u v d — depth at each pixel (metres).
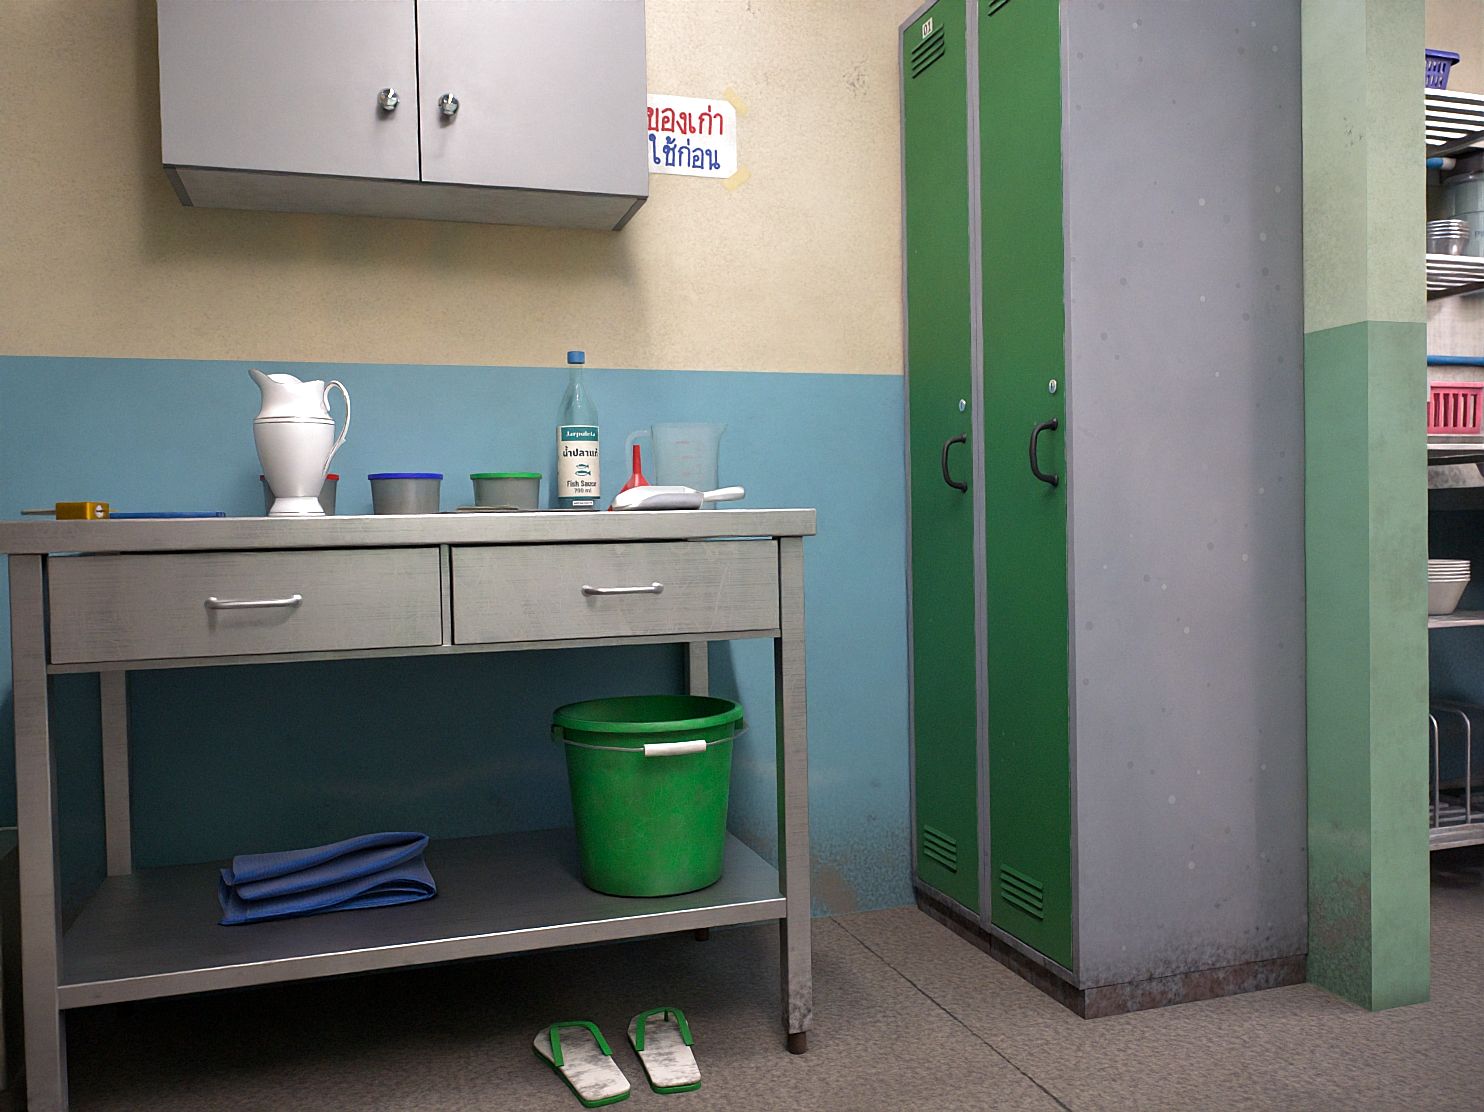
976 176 2.134
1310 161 1.983
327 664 2.123
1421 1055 1.752
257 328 2.078
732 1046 1.829
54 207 1.978
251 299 2.074
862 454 2.433
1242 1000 1.964
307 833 2.118
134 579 1.489
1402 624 1.913
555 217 2.159
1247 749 1.984
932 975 2.099
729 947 2.259
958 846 2.266
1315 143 1.971
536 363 2.227
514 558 1.632
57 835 1.505
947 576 2.279
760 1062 1.772
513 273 2.211
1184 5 1.919
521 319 2.217
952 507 2.252
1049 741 1.957
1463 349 2.914
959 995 2.008
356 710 2.140
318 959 1.581
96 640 1.477
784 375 2.378
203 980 1.538
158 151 2.025
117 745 1.970
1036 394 1.966
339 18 1.882
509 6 1.962
